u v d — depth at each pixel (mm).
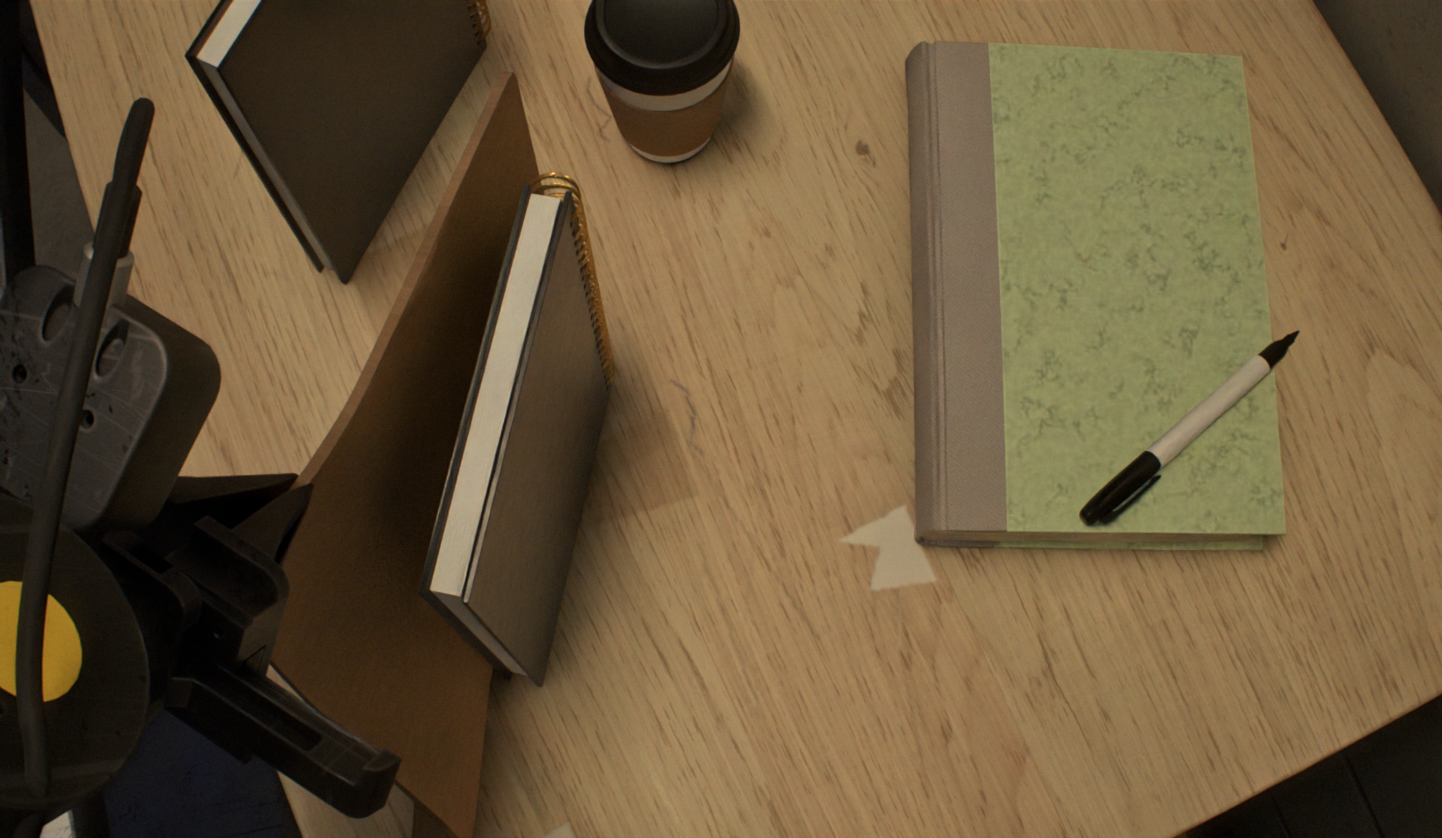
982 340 710
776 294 754
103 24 798
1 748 260
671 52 673
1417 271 759
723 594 715
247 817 1317
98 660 286
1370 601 713
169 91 786
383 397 505
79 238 1735
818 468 731
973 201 729
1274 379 705
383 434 516
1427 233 764
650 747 696
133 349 323
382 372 499
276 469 731
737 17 688
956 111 742
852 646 709
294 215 696
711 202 767
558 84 785
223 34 559
